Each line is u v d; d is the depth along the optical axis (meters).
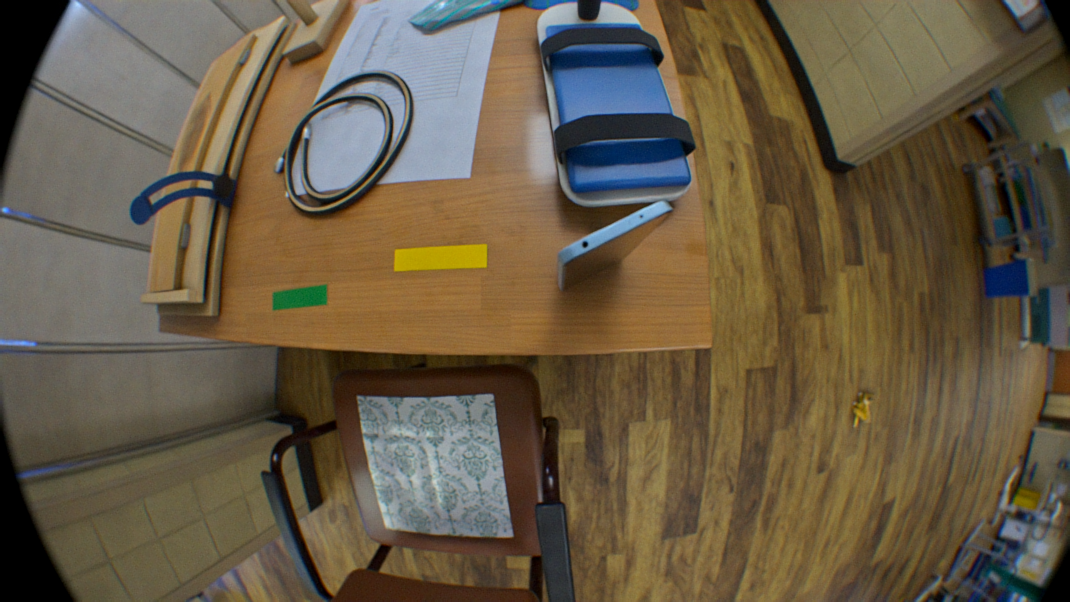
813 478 1.011
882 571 0.921
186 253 0.292
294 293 0.336
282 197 0.347
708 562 0.992
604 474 1.031
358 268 0.338
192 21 0.295
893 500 0.976
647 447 1.037
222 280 0.339
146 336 0.406
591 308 0.333
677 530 1.009
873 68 0.637
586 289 0.334
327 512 1.014
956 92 0.317
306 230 0.342
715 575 0.984
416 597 0.405
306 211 0.333
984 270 1.050
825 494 1.002
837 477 1.007
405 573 0.994
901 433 1.010
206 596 0.881
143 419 0.355
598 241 0.174
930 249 1.083
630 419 1.045
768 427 1.035
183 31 0.285
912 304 1.061
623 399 1.050
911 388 1.028
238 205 0.348
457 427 0.588
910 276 1.072
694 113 1.126
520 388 0.595
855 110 0.822
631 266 0.336
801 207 1.096
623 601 0.982
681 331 0.330
